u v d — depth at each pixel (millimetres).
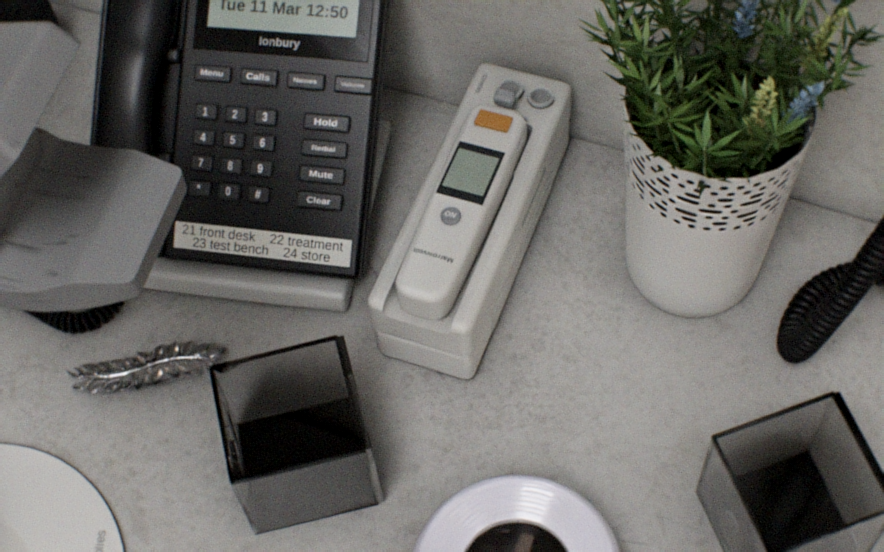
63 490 783
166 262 851
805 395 792
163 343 840
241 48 823
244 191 832
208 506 776
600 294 841
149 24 813
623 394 801
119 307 857
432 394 809
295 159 825
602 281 846
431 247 764
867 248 691
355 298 850
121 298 537
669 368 809
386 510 769
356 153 819
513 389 807
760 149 636
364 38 810
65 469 791
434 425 797
